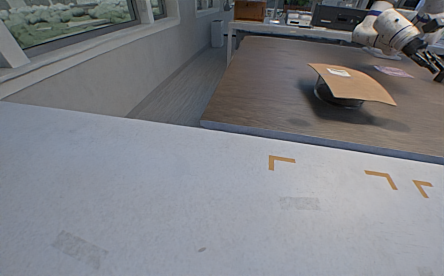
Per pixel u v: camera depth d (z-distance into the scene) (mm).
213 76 2697
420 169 335
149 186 303
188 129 426
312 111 518
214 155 363
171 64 2478
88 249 221
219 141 395
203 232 247
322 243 234
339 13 1786
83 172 320
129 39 1536
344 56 1039
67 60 1019
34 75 854
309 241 236
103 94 1376
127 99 1685
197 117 1849
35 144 376
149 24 1832
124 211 266
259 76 714
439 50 1638
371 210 269
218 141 395
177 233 244
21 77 797
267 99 566
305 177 322
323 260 217
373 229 246
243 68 782
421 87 717
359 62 958
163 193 294
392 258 214
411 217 257
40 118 459
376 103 575
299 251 227
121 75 1543
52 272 197
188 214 267
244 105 534
